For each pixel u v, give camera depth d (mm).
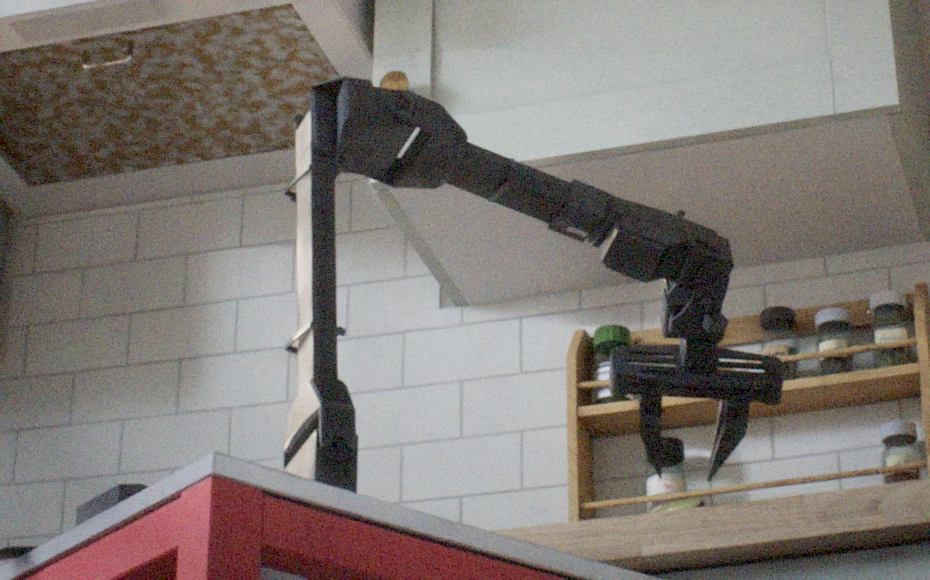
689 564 2072
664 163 2652
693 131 2606
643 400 2073
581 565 1611
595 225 2009
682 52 2673
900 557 2027
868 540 2030
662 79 2662
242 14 2787
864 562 2034
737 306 2841
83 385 3035
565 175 2673
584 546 2073
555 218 2013
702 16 2691
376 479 2850
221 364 2995
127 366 3032
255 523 1453
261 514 1459
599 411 2739
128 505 1521
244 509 1452
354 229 3048
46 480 2974
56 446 2997
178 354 3021
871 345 2688
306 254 1895
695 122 2612
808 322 2794
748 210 2745
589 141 2637
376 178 2019
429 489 2824
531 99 2696
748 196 2717
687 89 2637
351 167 2000
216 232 3104
